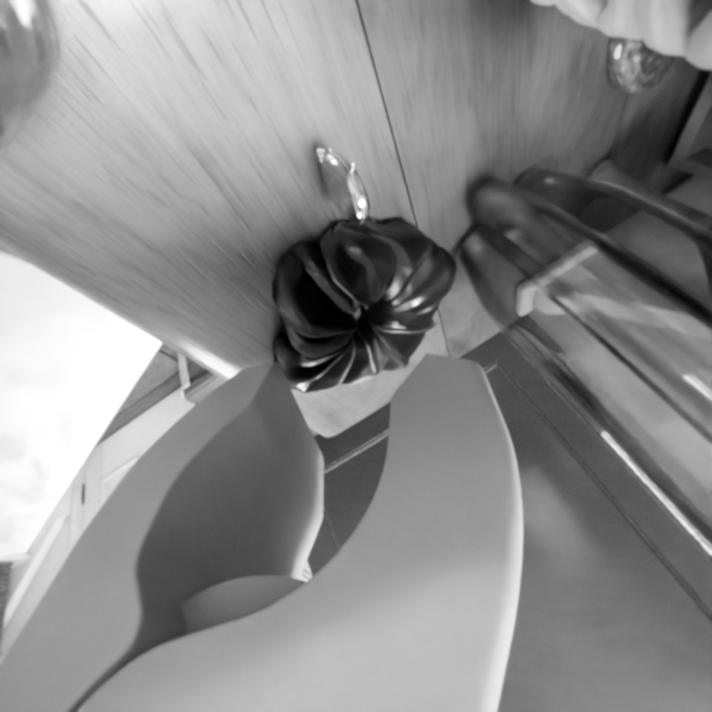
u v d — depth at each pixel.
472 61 0.117
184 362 1.226
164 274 0.129
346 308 0.160
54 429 0.268
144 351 0.252
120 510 0.063
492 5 0.106
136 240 0.114
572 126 0.160
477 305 0.252
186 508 0.069
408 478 0.057
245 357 0.185
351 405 0.283
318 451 0.143
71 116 0.083
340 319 0.164
